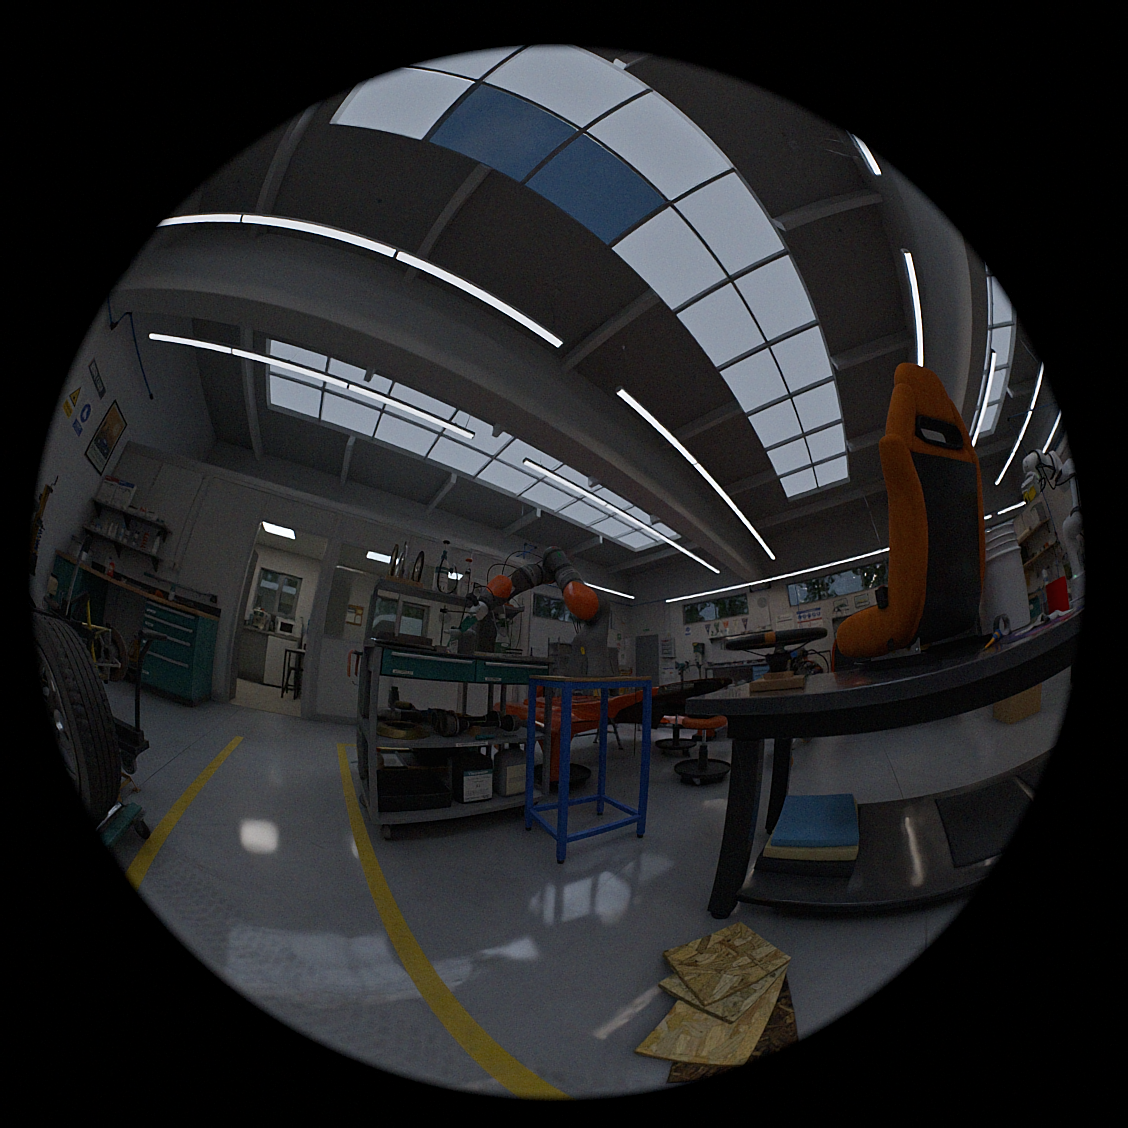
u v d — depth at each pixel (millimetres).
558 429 2735
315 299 1271
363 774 1203
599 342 2826
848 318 1714
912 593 483
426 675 1175
